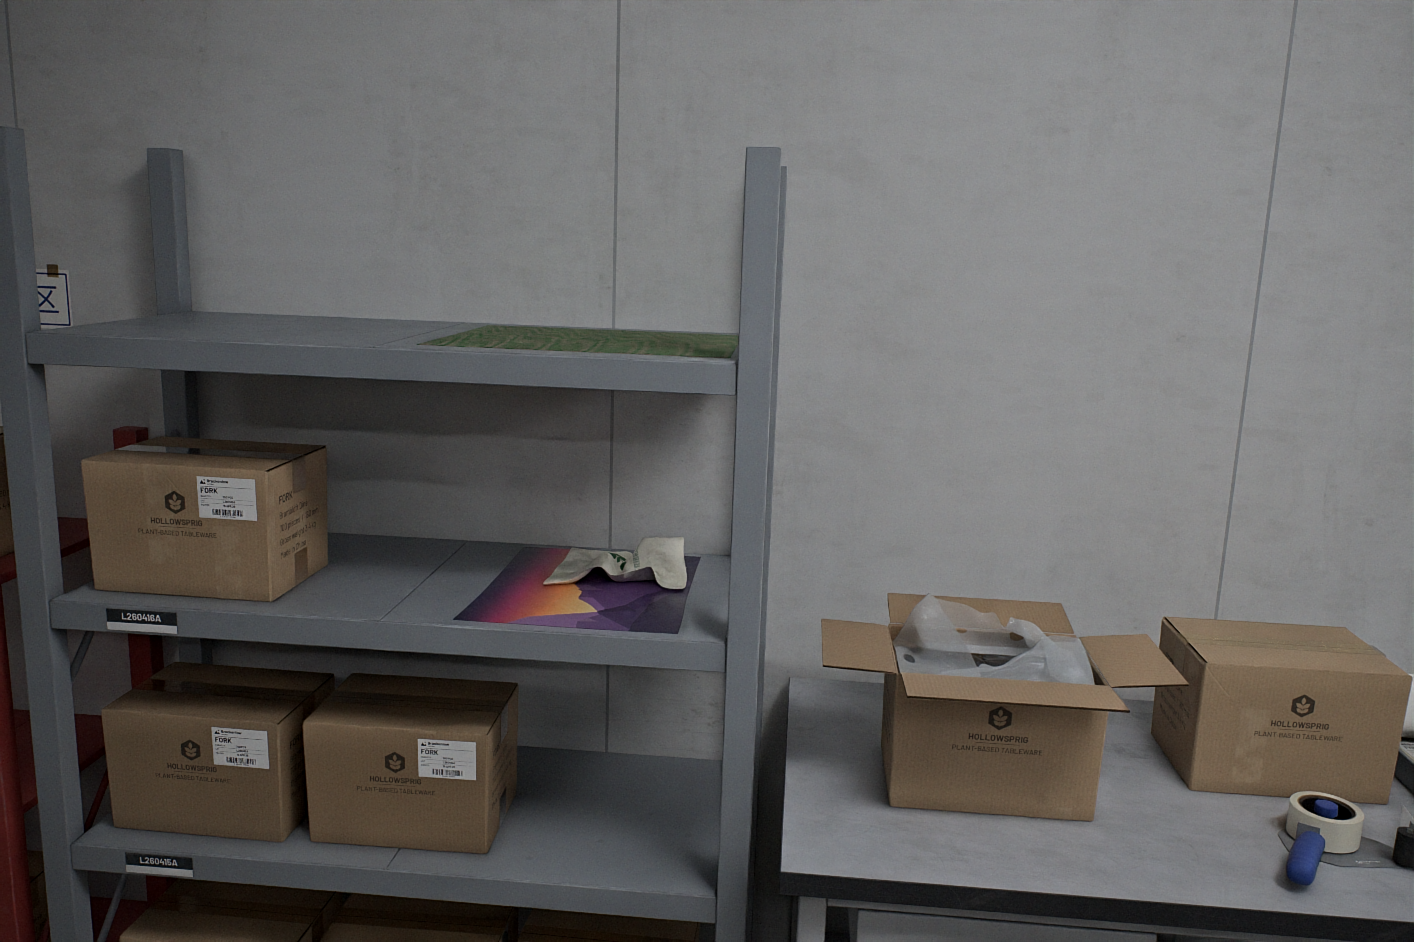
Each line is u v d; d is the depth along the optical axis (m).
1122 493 2.185
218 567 1.884
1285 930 1.544
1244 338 2.107
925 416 2.190
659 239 2.170
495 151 2.165
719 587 2.046
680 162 2.138
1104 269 2.106
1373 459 2.129
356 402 2.290
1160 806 1.817
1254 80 2.018
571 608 1.905
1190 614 2.220
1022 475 2.196
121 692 2.469
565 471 2.278
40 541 1.841
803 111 2.099
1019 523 2.215
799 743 1.999
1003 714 1.736
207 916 2.116
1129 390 2.145
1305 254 2.068
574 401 2.248
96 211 2.260
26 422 1.802
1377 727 1.819
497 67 2.134
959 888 1.576
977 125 2.076
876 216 2.124
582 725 2.385
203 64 2.183
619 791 2.197
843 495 2.236
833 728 2.064
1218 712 1.838
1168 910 1.554
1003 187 2.093
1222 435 2.146
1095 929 1.606
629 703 2.365
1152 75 2.032
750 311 1.662
